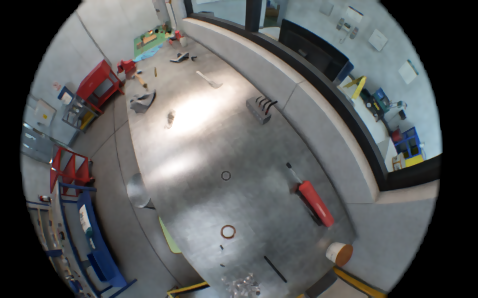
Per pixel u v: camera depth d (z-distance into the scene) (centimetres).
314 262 35.8
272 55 44.6
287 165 46.8
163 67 72.8
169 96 62.7
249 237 42.1
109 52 110.6
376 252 19.9
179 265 101.4
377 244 20.5
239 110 58.3
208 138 54.3
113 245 100.1
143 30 124.1
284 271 35.9
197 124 56.5
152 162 51.4
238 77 65.6
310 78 37.7
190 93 62.5
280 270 36.3
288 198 46.2
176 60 71.8
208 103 59.9
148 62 78.2
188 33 85.9
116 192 126.1
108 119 164.9
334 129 34.7
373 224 24.8
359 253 33.5
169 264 100.9
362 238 31.8
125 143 147.8
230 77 65.6
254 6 30.2
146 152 52.9
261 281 34.9
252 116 57.3
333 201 44.4
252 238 41.9
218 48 67.4
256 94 61.4
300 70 39.3
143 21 106.8
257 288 32.9
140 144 54.3
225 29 55.6
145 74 72.2
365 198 29.1
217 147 53.0
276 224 43.3
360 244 33.2
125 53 139.5
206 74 67.1
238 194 47.3
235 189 47.9
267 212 44.9
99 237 83.8
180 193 47.5
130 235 109.2
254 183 48.4
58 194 44.0
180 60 73.0
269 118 54.9
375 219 23.8
